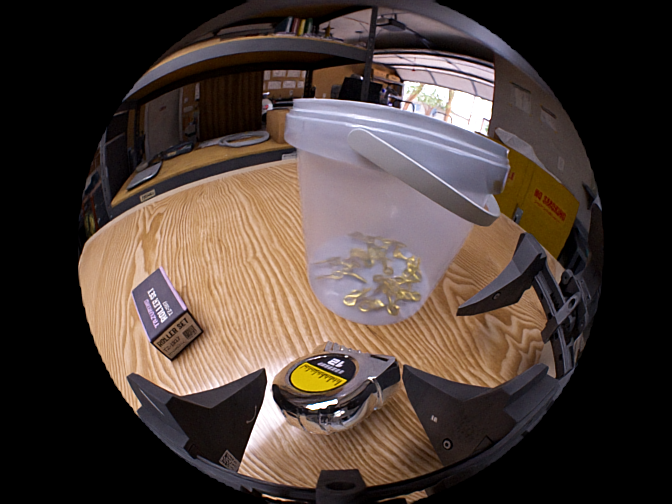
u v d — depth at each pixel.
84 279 0.131
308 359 0.123
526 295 0.257
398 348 0.196
